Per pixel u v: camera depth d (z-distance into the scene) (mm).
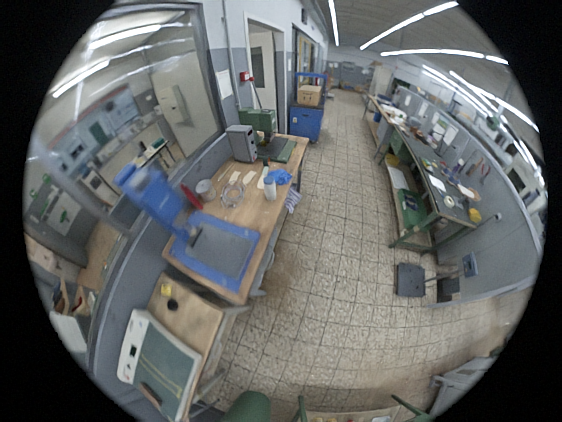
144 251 562
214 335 490
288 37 1338
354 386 610
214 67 658
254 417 294
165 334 403
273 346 964
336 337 990
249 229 764
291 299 1252
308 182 2160
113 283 358
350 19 2329
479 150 633
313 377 742
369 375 661
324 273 1398
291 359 879
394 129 1817
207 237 680
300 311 1177
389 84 3347
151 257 611
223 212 829
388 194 2014
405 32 1739
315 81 4170
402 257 1414
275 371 797
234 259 618
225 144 1109
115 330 259
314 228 1716
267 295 1277
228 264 603
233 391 610
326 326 1070
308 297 1259
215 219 766
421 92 5072
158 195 314
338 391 601
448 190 901
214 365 676
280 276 1394
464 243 788
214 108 889
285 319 1132
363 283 1297
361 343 913
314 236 1655
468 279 589
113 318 279
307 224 1750
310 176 2235
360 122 3672
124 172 301
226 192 912
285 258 1509
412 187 1833
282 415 440
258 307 1202
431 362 498
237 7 444
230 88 898
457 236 916
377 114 3128
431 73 3721
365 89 5016
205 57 574
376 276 1325
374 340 906
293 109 2277
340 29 3742
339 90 6667
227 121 1030
